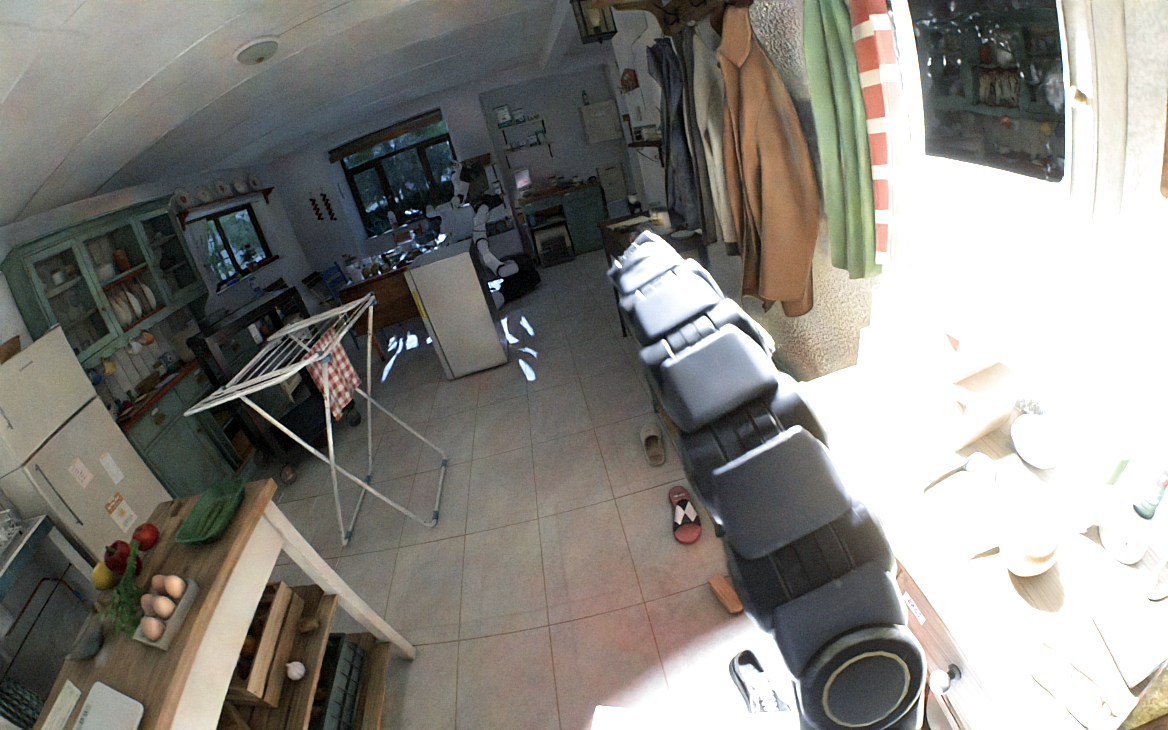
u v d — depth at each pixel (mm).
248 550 760
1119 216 222
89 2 434
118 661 421
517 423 2355
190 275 2604
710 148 1174
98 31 571
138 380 2078
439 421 2574
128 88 1005
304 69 1977
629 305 259
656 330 226
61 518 979
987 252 499
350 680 987
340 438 2693
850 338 993
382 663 1086
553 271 4694
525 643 1235
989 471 398
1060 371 388
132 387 2013
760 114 887
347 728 881
